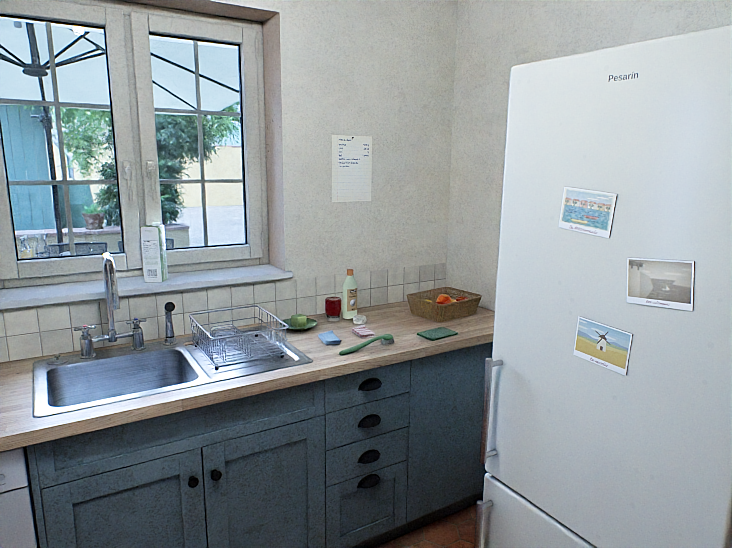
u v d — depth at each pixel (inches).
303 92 88.80
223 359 73.06
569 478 56.27
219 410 67.28
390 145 99.67
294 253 93.44
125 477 62.31
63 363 72.76
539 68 54.26
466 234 106.14
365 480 81.19
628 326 48.72
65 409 59.44
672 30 68.72
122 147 81.87
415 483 87.57
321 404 74.88
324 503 78.44
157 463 64.02
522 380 60.59
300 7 85.87
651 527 48.79
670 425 46.28
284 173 89.70
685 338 44.42
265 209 96.74
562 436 56.50
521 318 59.77
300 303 95.84
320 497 77.84
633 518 50.27
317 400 74.40
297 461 74.92
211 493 68.50
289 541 76.78
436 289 104.02
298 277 94.72
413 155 102.82
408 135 101.36
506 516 65.12
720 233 41.31
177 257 89.29
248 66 89.56
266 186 96.03
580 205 51.64
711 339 42.66
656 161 45.00
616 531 52.01
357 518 82.78
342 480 79.41
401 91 98.73
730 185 40.37
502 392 63.54
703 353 43.30
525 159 57.00
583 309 52.67
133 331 77.51
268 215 97.34
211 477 67.00
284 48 85.74
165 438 64.27
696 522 45.19
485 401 62.80
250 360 72.76
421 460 87.31
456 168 106.70
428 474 88.78
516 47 90.67
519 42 90.02
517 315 60.24
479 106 99.52
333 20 89.21
